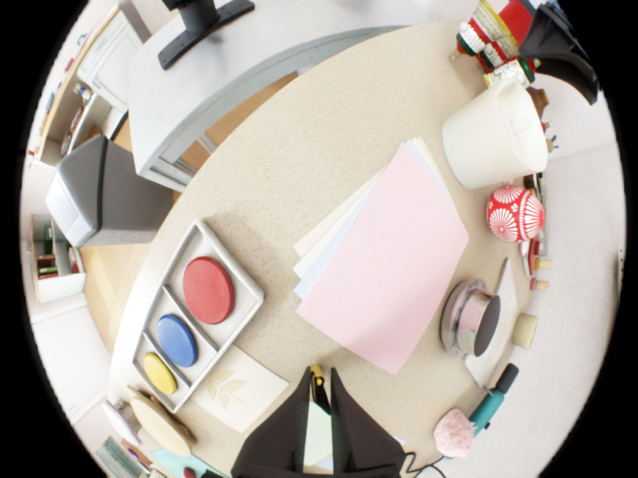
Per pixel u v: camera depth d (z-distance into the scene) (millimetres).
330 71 120
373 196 117
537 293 191
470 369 132
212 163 103
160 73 143
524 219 83
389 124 126
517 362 156
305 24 187
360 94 123
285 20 182
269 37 177
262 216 108
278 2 181
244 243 106
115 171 354
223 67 165
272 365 105
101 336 566
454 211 131
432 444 133
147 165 150
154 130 146
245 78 182
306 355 109
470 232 140
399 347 118
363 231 115
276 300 108
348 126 120
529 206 78
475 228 142
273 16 179
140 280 87
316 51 218
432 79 142
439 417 133
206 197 102
